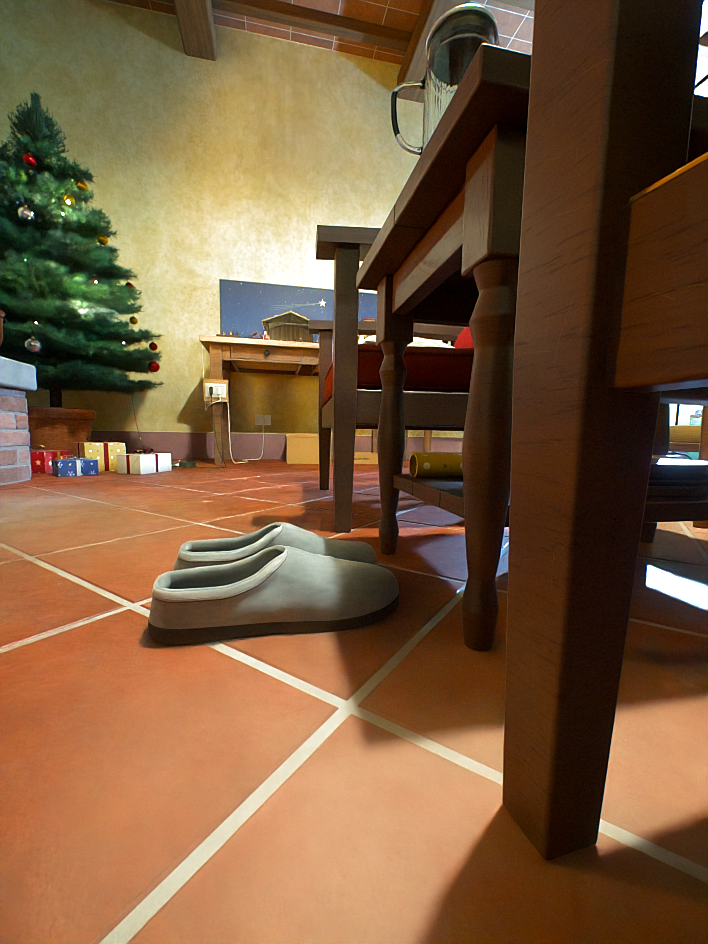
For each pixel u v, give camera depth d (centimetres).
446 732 27.7
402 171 305.5
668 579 59.1
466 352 89.9
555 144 17.2
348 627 41.7
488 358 34.9
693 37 15.6
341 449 80.8
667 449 76.5
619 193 15.4
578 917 17.2
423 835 20.6
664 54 15.3
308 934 16.4
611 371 16.0
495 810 22.0
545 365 17.9
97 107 261.3
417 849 19.9
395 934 16.5
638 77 15.1
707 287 12.7
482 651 38.0
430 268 47.4
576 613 17.5
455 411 84.1
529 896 17.9
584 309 15.9
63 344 186.0
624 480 17.3
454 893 18.0
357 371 86.5
